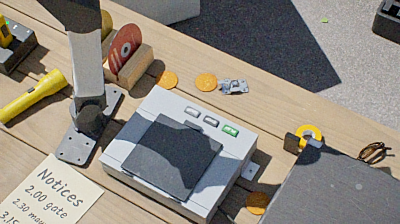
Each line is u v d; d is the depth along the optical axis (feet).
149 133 4.302
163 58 4.897
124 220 4.203
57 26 5.098
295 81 7.706
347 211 3.658
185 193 4.060
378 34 8.017
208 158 4.188
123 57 4.662
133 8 7.562
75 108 4.217
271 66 7.835
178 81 4.779
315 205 3.684
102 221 4.204
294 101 4.653
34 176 4.390
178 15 7.976
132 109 4.660
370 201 3.686
